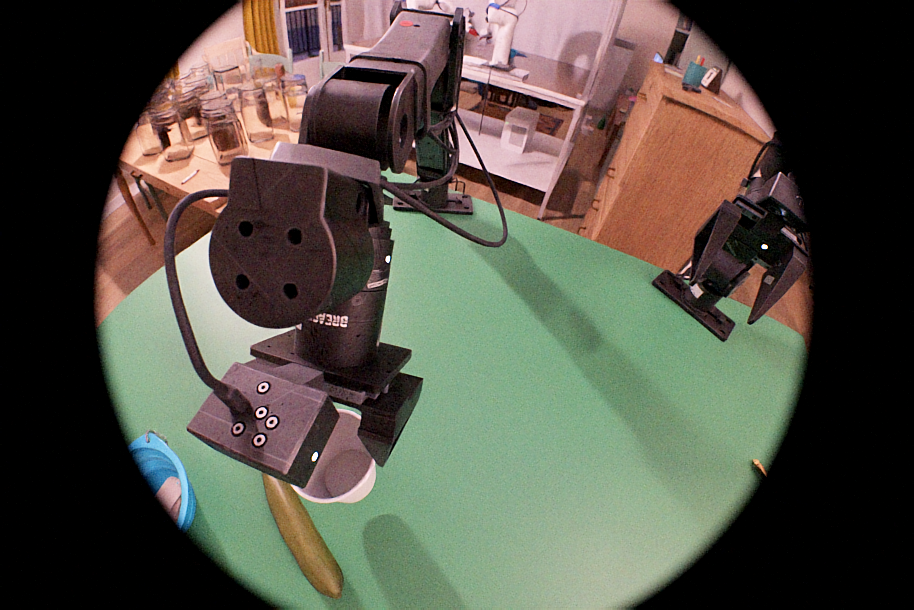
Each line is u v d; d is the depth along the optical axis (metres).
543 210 2.256
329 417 0.174
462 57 0.359
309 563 0.270
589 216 2.024
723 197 1.086
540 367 0.495
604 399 0.470
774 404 0.490
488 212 0.760
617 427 0.442
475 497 0.365
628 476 0.397
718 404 0.483
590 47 2.314
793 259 0.292
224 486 0.331
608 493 0.381
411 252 0.634
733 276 0.509
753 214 0.326
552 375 0.488
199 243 0.581
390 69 0.209
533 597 0.299
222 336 0.460
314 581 0.261
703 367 0.531
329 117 0.184
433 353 0.489
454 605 0.289
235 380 0.167
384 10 2.205
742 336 0.594
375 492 0.356
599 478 0.393
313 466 0.164
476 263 0.636
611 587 0.307
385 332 0.503
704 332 0.588
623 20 3.156
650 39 3.164
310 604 0.269
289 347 0.223
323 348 0.205
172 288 0.127
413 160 2.702
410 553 0.318
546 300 0.592
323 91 0.183
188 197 0.149
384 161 0.216
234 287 0.128
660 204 1.220
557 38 2.373
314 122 0.185
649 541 0.343
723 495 0.381
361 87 0.185
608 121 3.734
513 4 1.579
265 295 0.129
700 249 0.375
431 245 0.655
